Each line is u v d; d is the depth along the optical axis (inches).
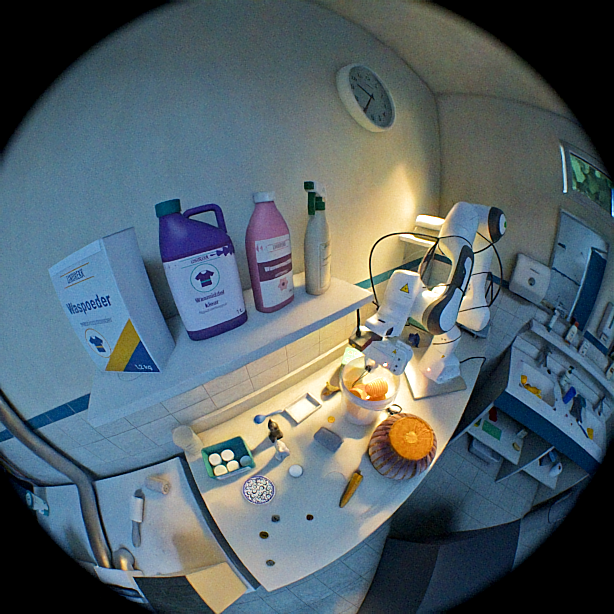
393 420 19.41
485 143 20.07
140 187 9.44
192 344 12.11
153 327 9.58
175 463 18.71
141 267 8.63
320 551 9.07
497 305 35.13
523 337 29.08
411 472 13.82
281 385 28.12
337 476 17.35
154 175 9.67
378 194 24.51
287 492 15.88
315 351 30.51
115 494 10.44
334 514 13.13
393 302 18.45
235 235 16.12
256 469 18.40
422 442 15.77
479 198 29.81
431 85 17.56
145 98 5.17
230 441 20.35
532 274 21.40
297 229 19.62
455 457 36.64
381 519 11.57
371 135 18.87
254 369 24.25
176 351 11.47
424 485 32.61
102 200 7.82
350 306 15.72
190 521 11.62
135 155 7.82
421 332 38.87
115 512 7.71
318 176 18.02
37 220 3.82
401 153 23.64
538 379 21.85
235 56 6.10
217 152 11.62
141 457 17.52
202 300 11.20
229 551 9.51
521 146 11.91
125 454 15.54
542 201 14.66
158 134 7.99
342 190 20.63
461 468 32.59
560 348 16.52
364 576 12.21
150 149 8.33
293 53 7.83
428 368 27.49
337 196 20.62
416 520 23.90
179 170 10.68
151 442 18.06
